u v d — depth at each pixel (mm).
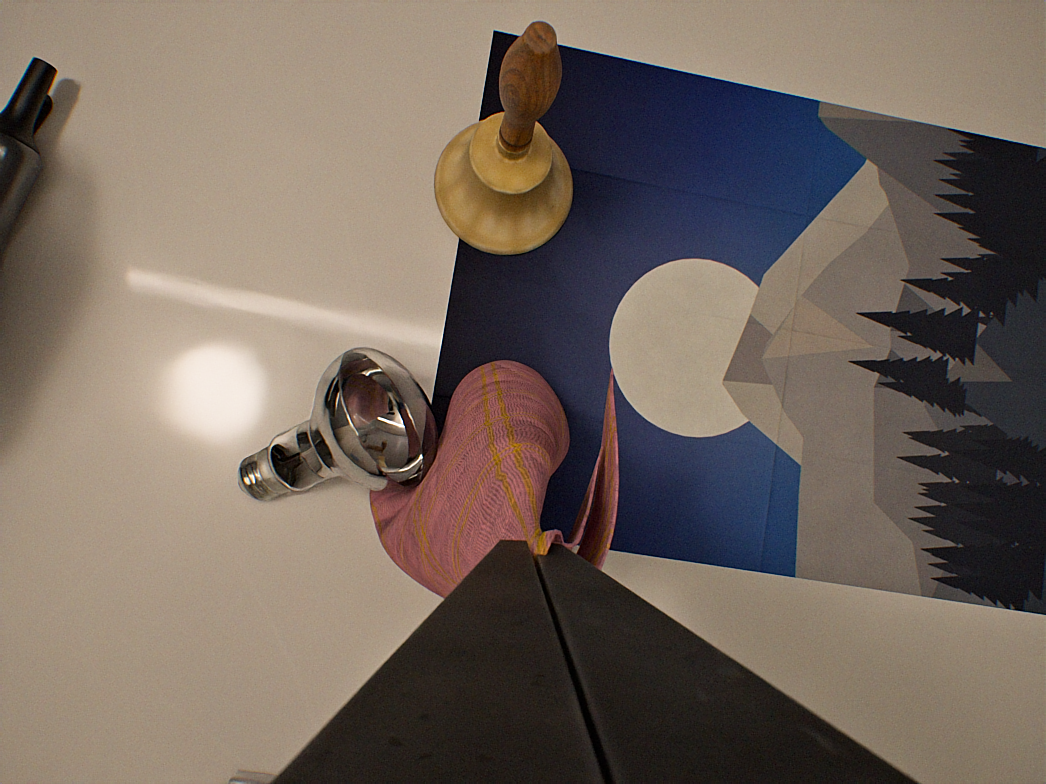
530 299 435
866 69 469
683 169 451
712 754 59
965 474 460
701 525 439
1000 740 453
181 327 412
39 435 401
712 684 74
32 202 407
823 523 448
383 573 417
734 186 454
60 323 405
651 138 450
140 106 417
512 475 167
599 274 441
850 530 449
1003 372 467
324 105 428
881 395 457
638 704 68
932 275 465
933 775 446
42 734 392
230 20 425
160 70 419
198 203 417
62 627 396
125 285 410
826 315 456
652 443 438
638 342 441
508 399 291
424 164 433
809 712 69
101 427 404
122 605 400
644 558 434
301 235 423
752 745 61
